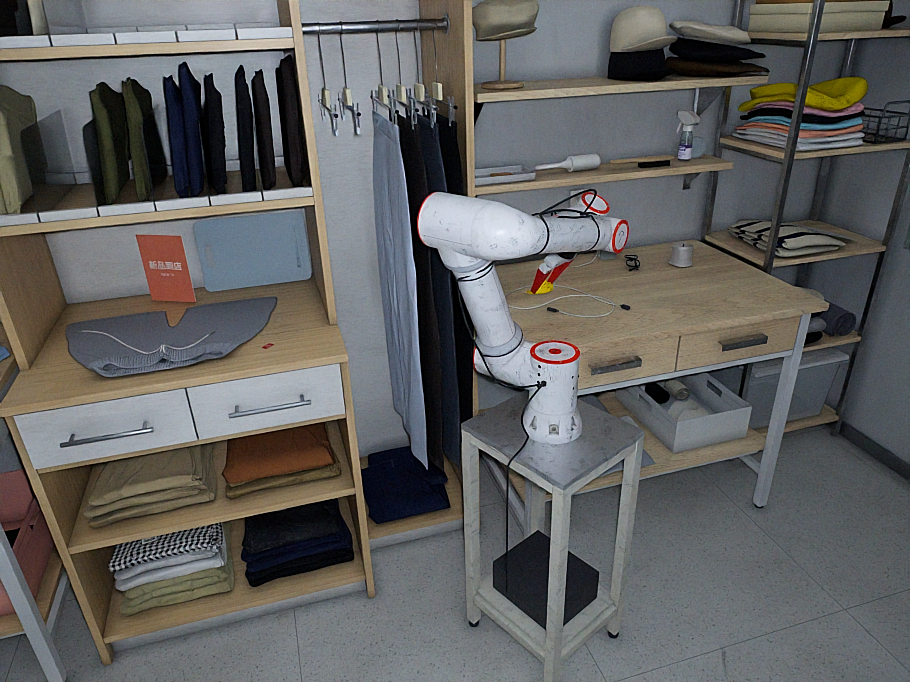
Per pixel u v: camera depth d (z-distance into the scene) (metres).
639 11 2.010
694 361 2.013
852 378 2.680
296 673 1.864
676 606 2.036
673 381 2.625
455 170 1.745
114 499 1.754
